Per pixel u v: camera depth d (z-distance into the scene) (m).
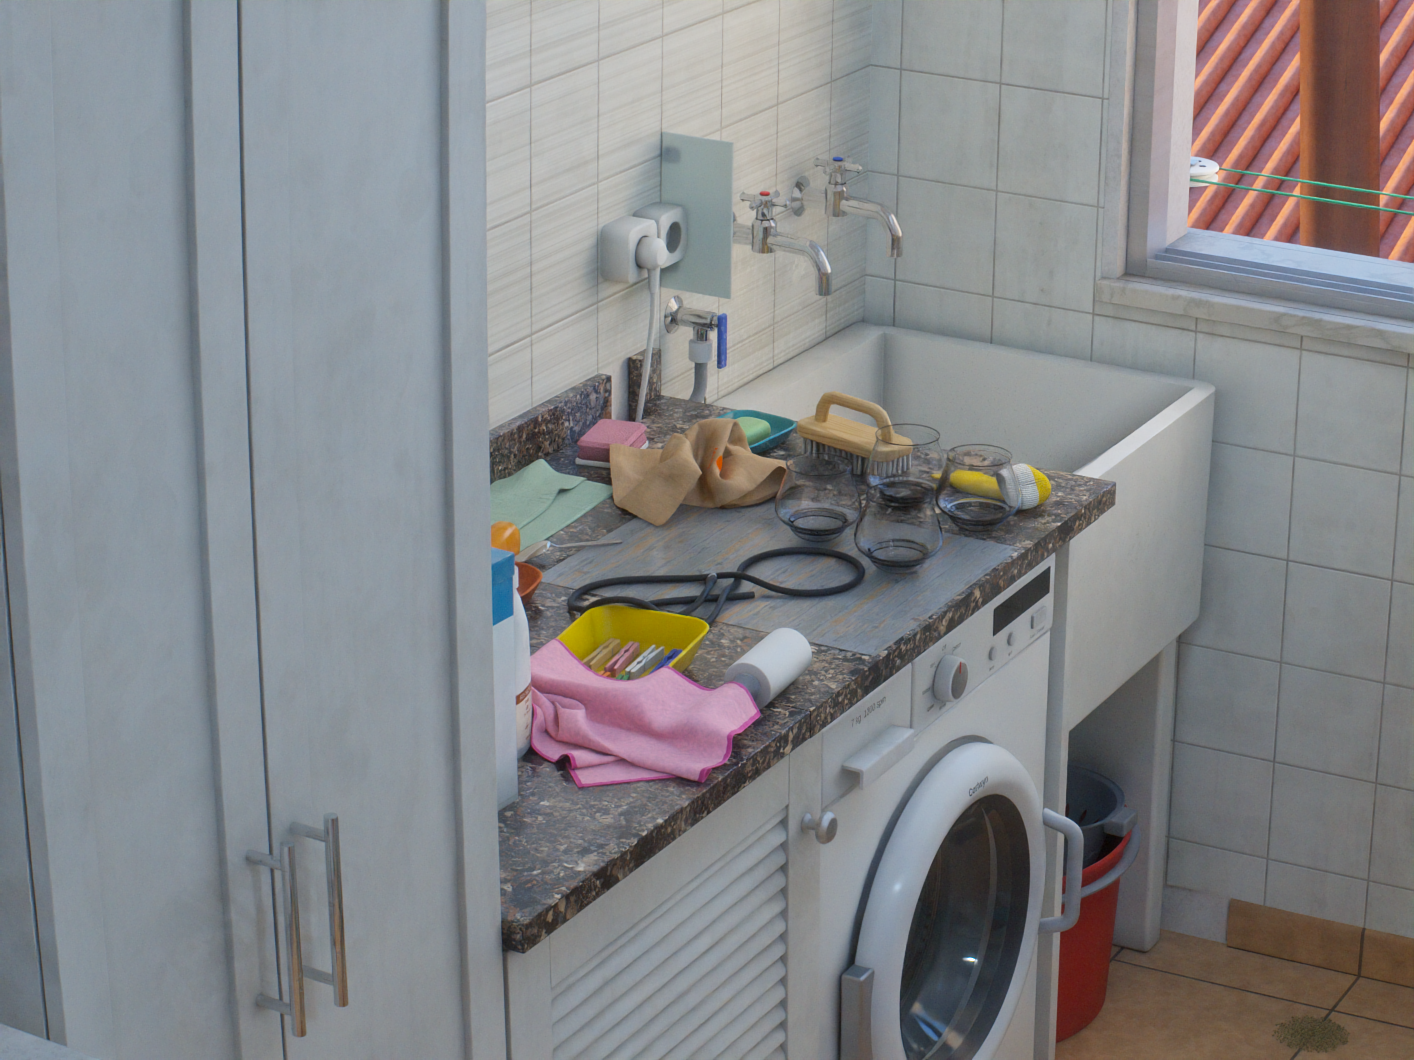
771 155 4.585
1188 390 4.691
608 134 4.187
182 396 2.476
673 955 3.332
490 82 3.924
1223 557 4.789
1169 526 4.602
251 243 2.515
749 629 3.662
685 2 4.309
